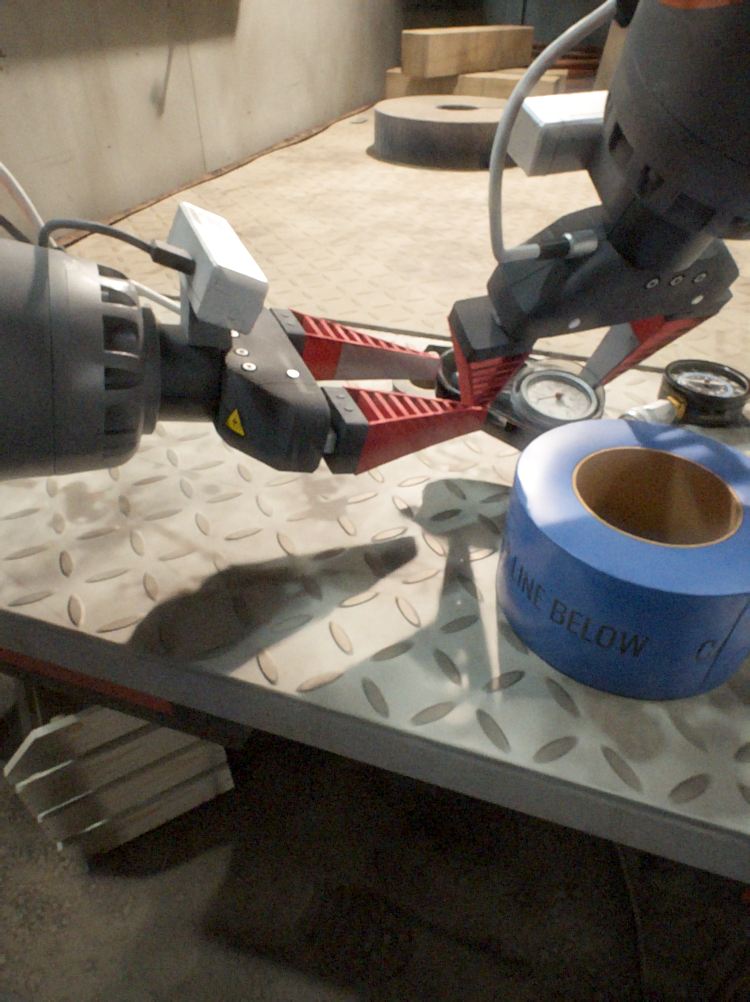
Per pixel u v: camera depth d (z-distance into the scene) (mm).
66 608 359
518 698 317
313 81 1444
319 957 953
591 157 303
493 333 323
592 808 293
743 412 532
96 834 1007
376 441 318
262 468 463
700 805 277
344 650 339
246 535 407
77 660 366
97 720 865
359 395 336
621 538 295
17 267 257
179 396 309
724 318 680
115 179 924
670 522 369
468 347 321
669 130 216
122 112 910
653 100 216
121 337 274
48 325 254
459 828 1101
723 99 197
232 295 267
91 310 265
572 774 287
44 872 1040
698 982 935
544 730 304
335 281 750
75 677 753
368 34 1684
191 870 1043
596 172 304
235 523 416
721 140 206
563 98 298
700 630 283
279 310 394
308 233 889
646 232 274
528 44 1743
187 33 1006
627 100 228
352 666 331
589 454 347
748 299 722
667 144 220
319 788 1152
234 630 348
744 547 291
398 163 1230
